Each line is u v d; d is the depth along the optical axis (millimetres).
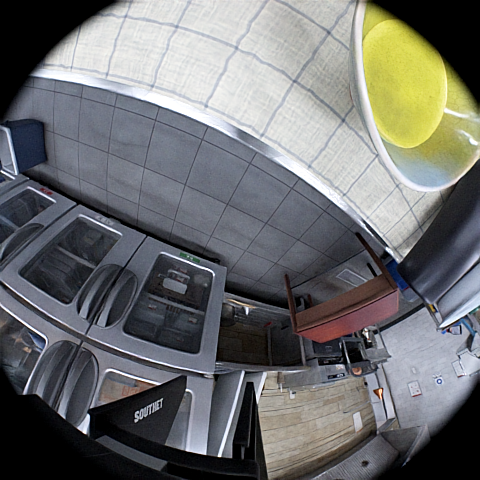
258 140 107
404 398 1550
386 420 1546
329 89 77
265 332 1736
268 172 867
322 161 113
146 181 899
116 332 540
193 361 632
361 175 116
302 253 1271
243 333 1724
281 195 956
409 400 1446
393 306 819
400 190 119
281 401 1275
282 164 118
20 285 352
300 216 1048
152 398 51
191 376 577
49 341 335
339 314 865
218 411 773
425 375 1467
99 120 613
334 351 1295
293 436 995
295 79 76
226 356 1440
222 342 1530
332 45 56
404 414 1349
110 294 624
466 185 76
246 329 1778
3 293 274
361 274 1456
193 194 966
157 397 55
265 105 89
